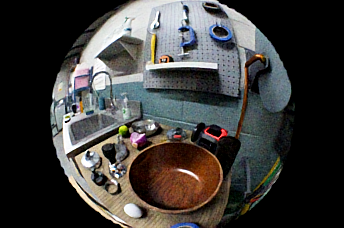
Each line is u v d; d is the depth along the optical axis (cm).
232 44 30.8
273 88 15.1
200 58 40.8
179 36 38.8
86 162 20.8
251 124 39.6
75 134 49.3
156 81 54.8
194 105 51.7
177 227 8.1
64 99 176.2
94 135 38.9
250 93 36.3
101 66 82.5
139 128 53.7
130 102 70.2
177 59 45.8
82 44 125.5
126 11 47.1
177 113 57.4
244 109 36.4
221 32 30.5
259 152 38.9
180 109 55.9
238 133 40.2
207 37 35.1
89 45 104.9
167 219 11.6
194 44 39.4
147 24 47.0
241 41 28.8
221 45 33.8
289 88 5.2
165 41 44.9
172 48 44.8
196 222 10.0
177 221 11.0
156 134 50.9
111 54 64.6
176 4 29.9
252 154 41.7
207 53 38.5
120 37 37.6
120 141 41.9
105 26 68.7
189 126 56.3
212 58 38.3
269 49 9.4
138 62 59.5
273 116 30.9
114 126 51.4
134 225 7.3
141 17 45.9
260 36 10.3
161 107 61.1
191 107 52.7
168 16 37.3
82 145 29.7
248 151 42.9
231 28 26.4
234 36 28.1
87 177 16.9
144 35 51.1
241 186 48.7
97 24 73.6
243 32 24.8
